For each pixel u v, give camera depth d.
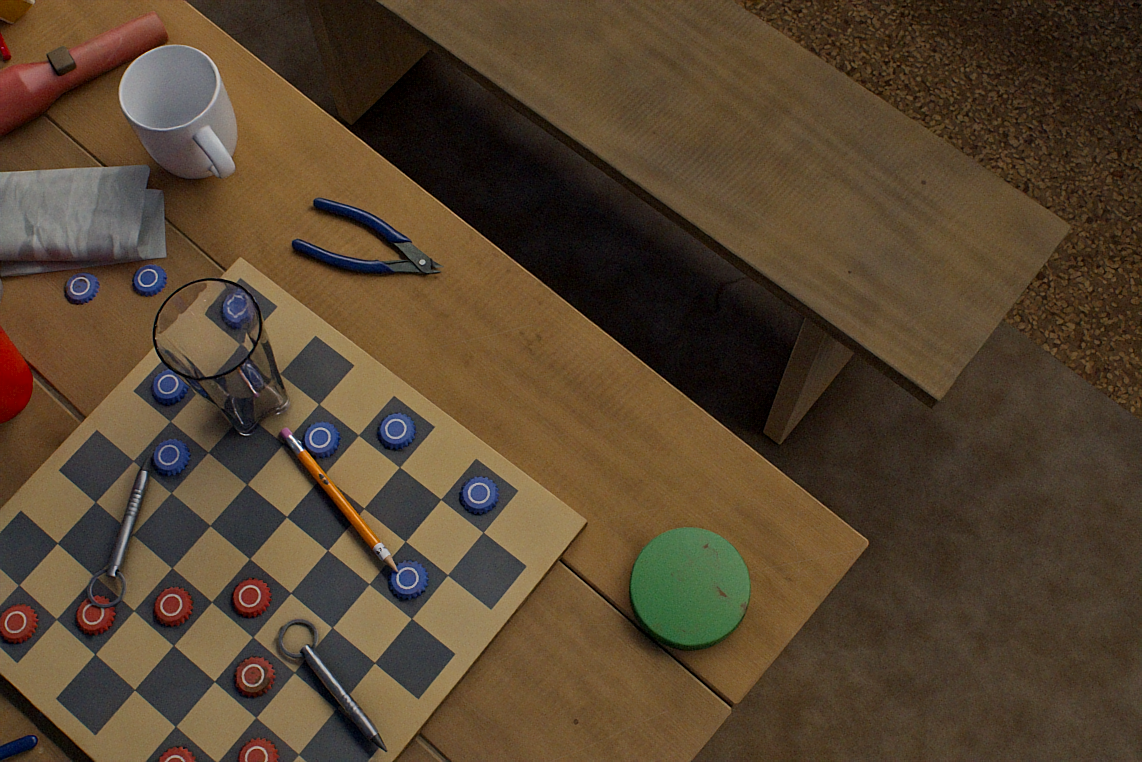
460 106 2.018
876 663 1.705
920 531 1.766
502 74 1.518
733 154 1.474
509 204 1.956
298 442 1.029
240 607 0.985
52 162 1.146
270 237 1.114
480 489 1.014
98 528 1.015
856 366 1.853
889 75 2.028
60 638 0.985
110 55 1.154
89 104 1.166
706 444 1.041
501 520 1.011
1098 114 1.996
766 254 1.429
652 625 0.974
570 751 0.959
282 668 0.974
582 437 1.045
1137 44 2.041
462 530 1.009
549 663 0.982
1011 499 1.779
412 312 1.087
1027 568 1.745
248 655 0.978
